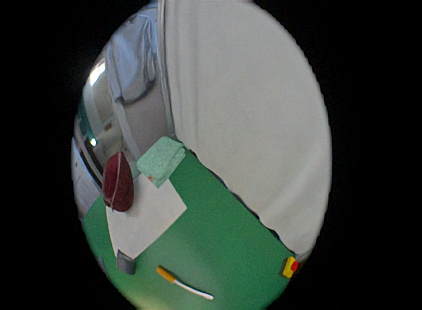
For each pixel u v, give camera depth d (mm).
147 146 1027
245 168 285
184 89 346
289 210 178
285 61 78
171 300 133
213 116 297
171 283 177
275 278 135
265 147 208
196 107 339
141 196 356
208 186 404
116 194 216
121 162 290
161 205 343
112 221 253
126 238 234
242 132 240
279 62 90
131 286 113
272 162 199
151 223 296
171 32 222
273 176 207
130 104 659
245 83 176
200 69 237
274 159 191
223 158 359
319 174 74
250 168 273
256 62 128
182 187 398
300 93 80
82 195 233
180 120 486
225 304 127
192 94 334
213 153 388
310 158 100
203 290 171
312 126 79
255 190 283
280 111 141
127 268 130
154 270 194
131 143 824
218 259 237
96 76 730
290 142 140
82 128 649
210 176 435
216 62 196
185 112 412
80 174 214
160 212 326
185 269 215
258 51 110
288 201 176
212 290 170
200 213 335
